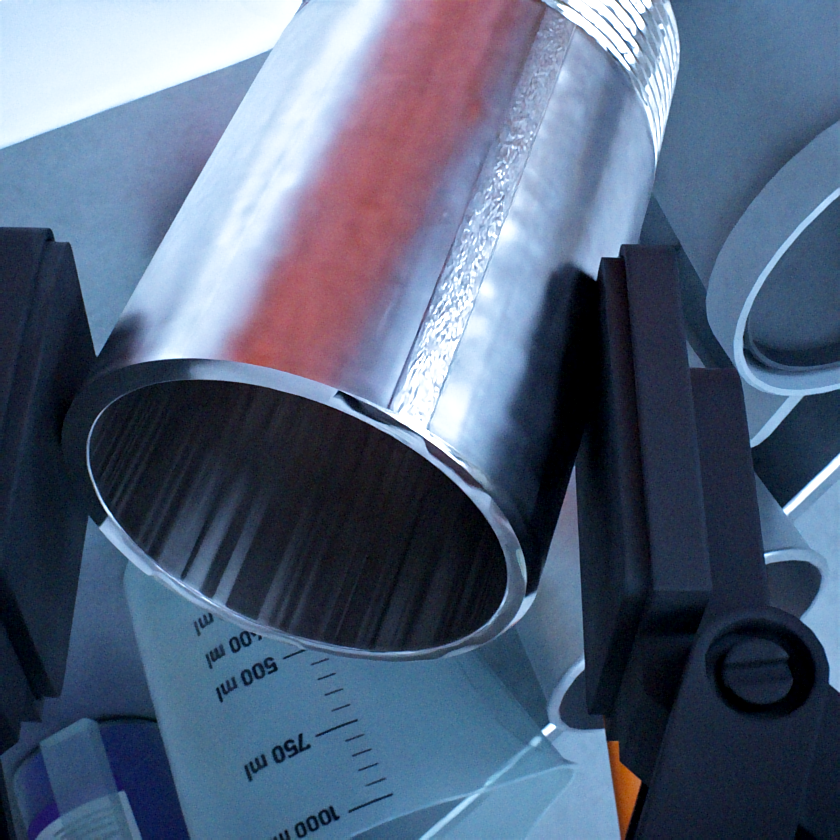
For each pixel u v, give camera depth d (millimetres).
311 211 144
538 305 147
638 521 134
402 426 131
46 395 144
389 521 174
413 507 175
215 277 140
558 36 166
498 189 150
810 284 411
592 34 171
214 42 315
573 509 433
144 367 136
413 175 147
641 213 175
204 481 170
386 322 136
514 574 143
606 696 147
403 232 143
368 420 132
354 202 144
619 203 165
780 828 117
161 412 166
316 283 137
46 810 606
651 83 180
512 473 138
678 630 134
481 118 154
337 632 165
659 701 130
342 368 132
